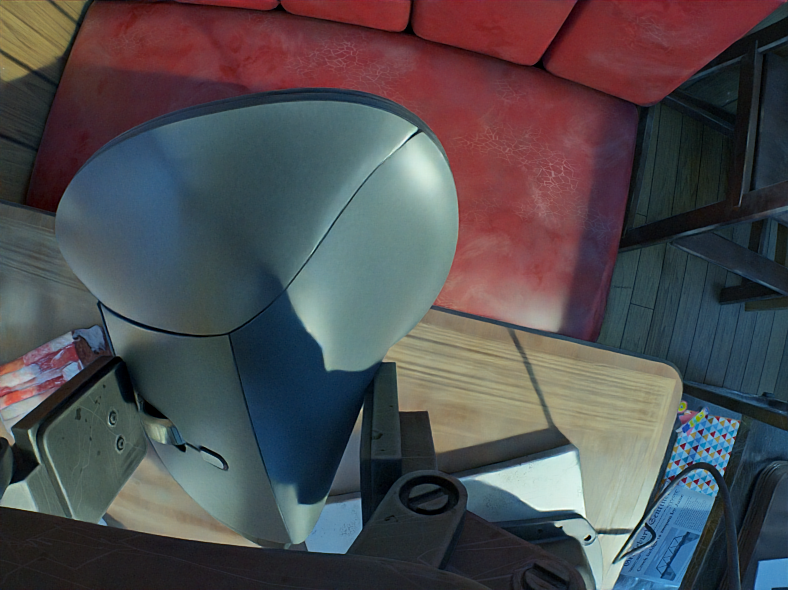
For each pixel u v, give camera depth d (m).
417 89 0.718
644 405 0.429
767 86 0.666
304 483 0.084
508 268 0.723
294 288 0.071
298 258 0.071
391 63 0.716
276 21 0.710
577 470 0.410
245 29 0.707
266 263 0.070
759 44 0.667
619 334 1.188
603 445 0.429
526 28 0.598
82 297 0.414
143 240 0.078
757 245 1.059
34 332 0.412
